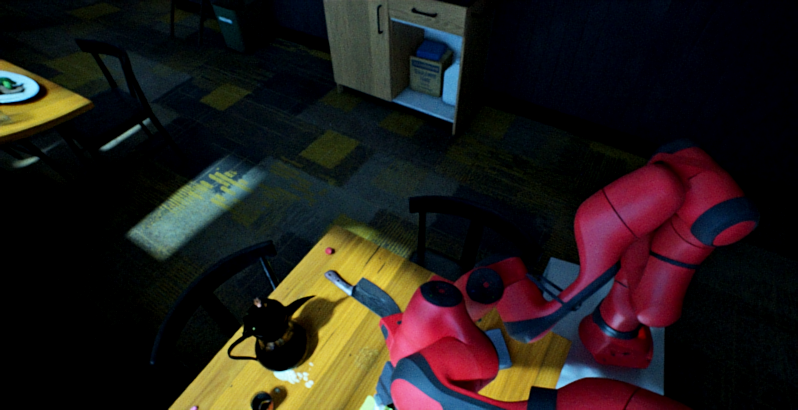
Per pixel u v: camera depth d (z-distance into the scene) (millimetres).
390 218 2345
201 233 2271
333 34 2775
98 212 2337
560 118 2832
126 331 1883
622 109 2574
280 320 922
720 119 2293
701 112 2324
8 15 3937
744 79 2115
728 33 2024
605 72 2478
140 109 2268
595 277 733
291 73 3349
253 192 2476
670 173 670
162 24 4000
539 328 782
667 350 1832
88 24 3984
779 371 1781
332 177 2563
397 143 2779
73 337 1863
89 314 1937
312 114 2987
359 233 2273
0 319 1938
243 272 2107
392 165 2637
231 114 2987
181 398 998
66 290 2024
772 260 2156
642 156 2697
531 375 1045
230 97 3129
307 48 3619
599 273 728
